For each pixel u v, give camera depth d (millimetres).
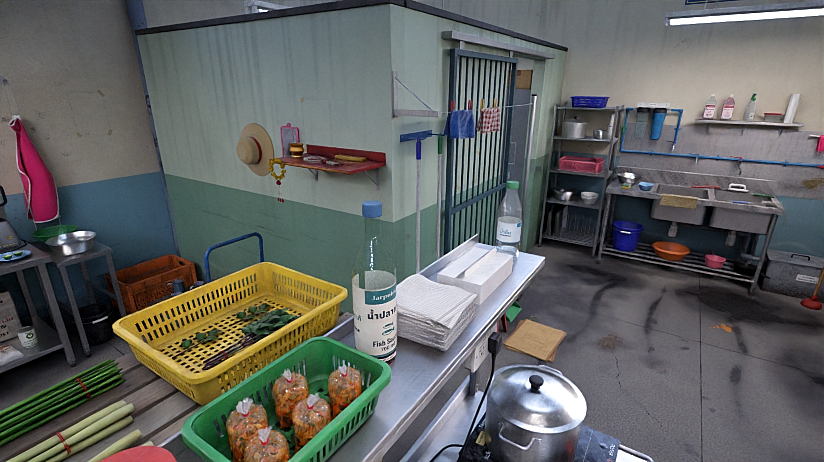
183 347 899
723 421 2374
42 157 2990
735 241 4216
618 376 2740
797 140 3747
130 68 3347
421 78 2290
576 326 3311
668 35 4053
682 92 4117
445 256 1122
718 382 2688
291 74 2434
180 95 3133
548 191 5071
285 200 2788
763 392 2601
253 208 3017
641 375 2751
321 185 2554
